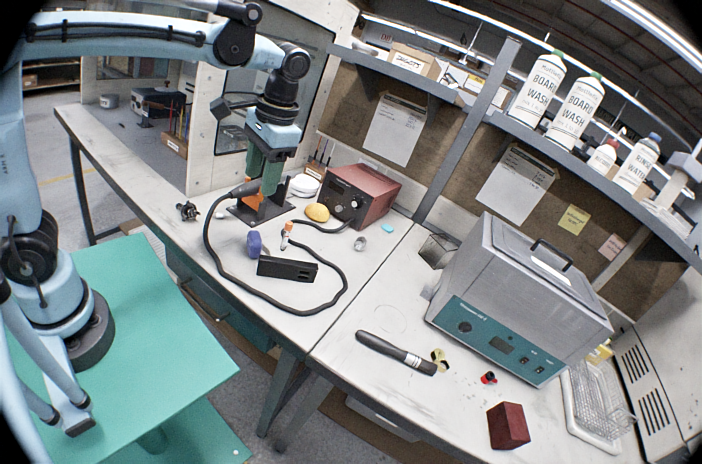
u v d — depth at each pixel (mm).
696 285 514
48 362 153
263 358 1079
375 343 477
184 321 457
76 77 3040
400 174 1039
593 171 533
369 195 737
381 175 919
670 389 447
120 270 472
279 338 450
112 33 165
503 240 510
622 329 811
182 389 362
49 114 2169
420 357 480
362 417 1020
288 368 585
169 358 391
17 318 118
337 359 442
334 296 548
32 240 200
